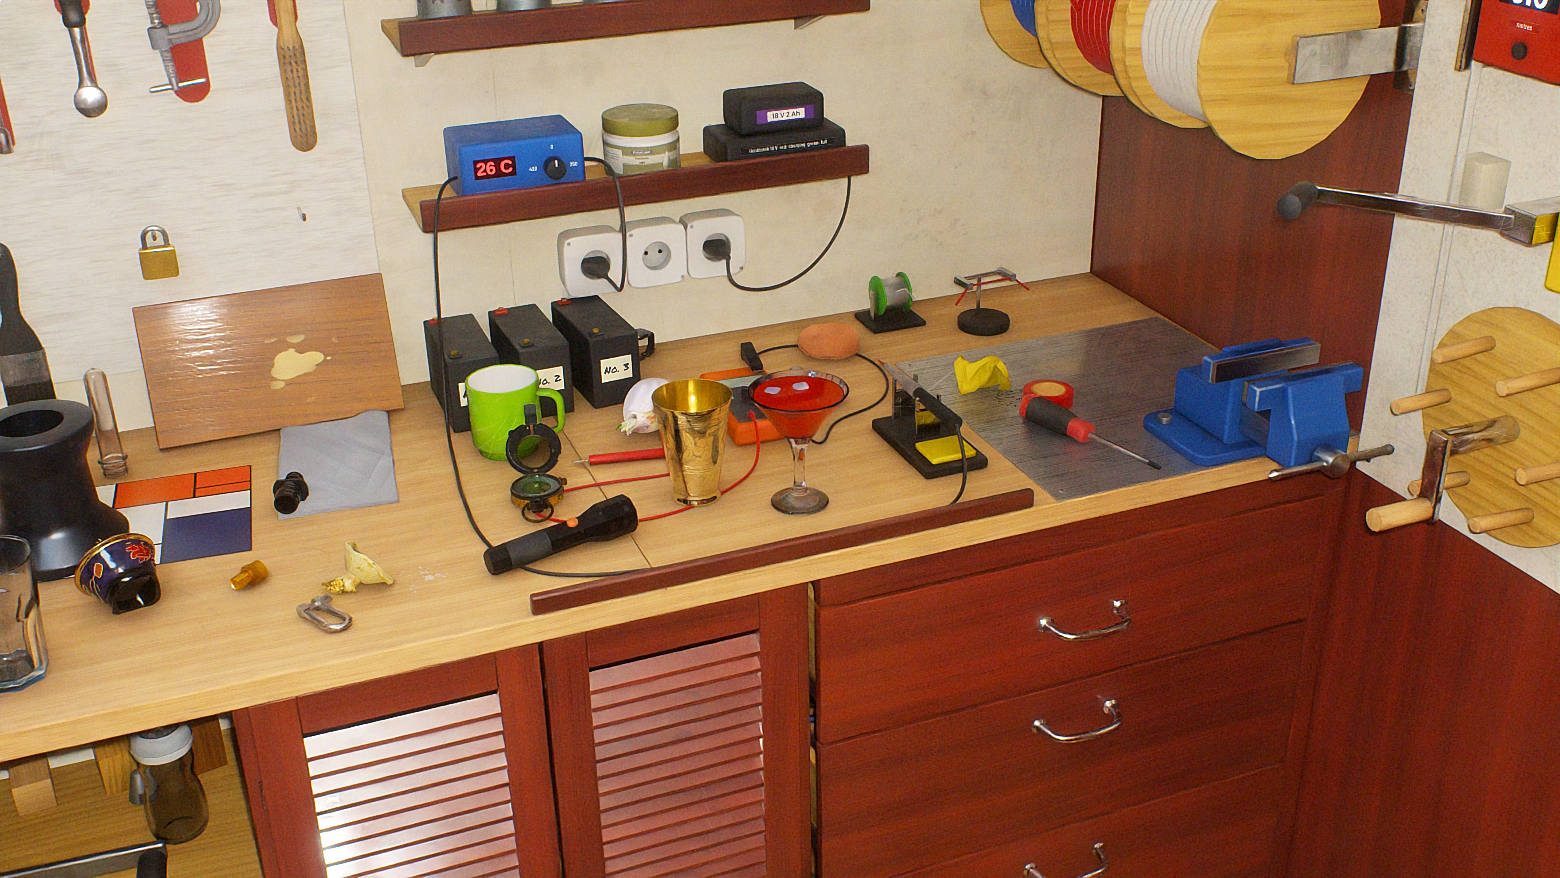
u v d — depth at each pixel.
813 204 2.199
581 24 1.836
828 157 2.023
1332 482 1.947
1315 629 2.042
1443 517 1.794
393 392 1.998
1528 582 1.711
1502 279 1.651
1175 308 2.233
